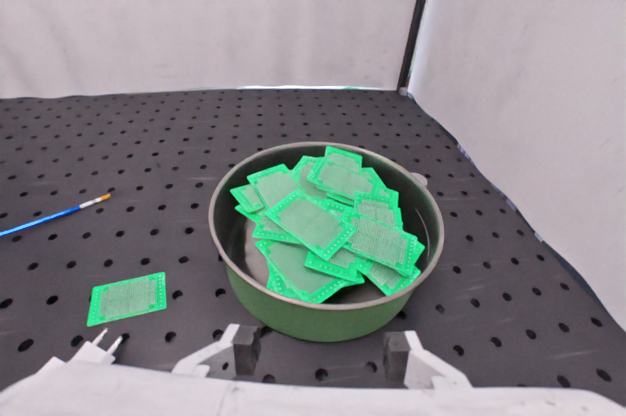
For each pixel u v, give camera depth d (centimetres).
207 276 33.7
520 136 44.2
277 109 68.4
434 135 64.0
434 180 50.9
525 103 42.3
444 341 29.2
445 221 43.1
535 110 40.9
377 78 81.8
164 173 47.8
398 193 38.9
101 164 48.9
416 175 48.2
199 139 56.5
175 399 8.0
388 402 8.1
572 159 36.3
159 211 41.1
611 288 32.5
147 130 59.2
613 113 31.5
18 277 31.1
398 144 59.5
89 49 65.1
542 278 35.8
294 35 71.5
